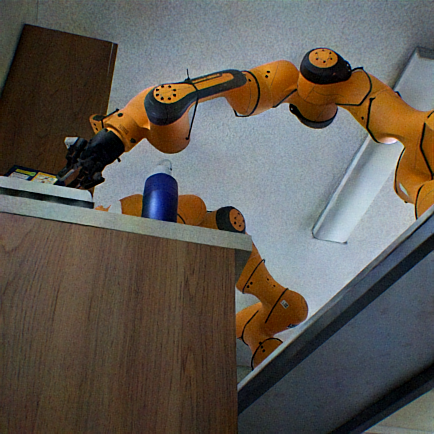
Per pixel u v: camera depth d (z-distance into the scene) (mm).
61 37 2286
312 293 4094
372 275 1254
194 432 969
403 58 2758
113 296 1082
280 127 3052
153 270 1134
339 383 1626
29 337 999
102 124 1567
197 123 3035
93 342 1020
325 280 3987
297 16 2607
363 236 3663
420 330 1433
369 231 3629
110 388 980
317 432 1857
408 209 3488
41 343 998
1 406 923
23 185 1211
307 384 1631
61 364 985
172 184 1414
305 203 3454
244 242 1225
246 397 1609
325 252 3775
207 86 1533
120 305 1074
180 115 1500
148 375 1008
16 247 1095
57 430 922
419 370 1574
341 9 2583
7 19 1938
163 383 1006
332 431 1844
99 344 1021
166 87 1501
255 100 1610
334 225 3480
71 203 1219
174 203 1389
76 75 2180
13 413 921
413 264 1192
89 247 1131
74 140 1586
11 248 1091
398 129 1502
